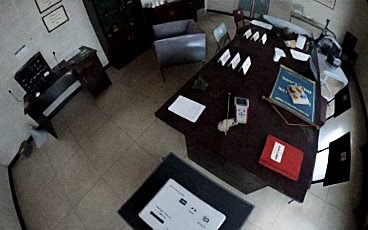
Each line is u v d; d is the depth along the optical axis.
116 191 1.394
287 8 2.678
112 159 1.631
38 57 1.385
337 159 0.615
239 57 1.245
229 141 0.821
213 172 1.354
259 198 1.178
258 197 1.186
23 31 1.159
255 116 0.895
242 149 0.780
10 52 1.118
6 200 0.972
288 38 1.539
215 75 1.170
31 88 1.469
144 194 0.650
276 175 0.653
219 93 1.048
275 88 1.017
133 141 1.751
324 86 1.891
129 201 0.632
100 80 2.175
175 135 1.738
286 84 1.030
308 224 0.846
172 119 0.962
